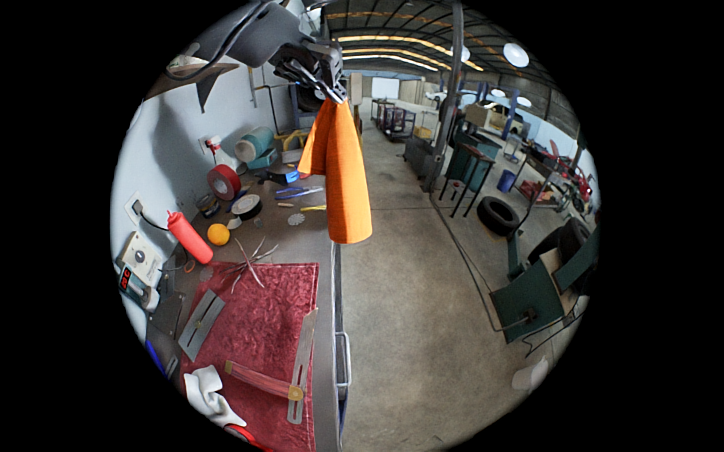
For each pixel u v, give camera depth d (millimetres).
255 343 226
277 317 270
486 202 1664
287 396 152
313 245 406
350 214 301
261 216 483
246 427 87
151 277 208
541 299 546
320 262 371
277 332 249
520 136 7842
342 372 637
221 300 270
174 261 325
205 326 219
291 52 97
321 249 398
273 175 608
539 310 537
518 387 359
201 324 219
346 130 231
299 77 144
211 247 385
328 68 113
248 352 211
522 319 664
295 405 153
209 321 230
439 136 1597
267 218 477
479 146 1626
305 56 102
